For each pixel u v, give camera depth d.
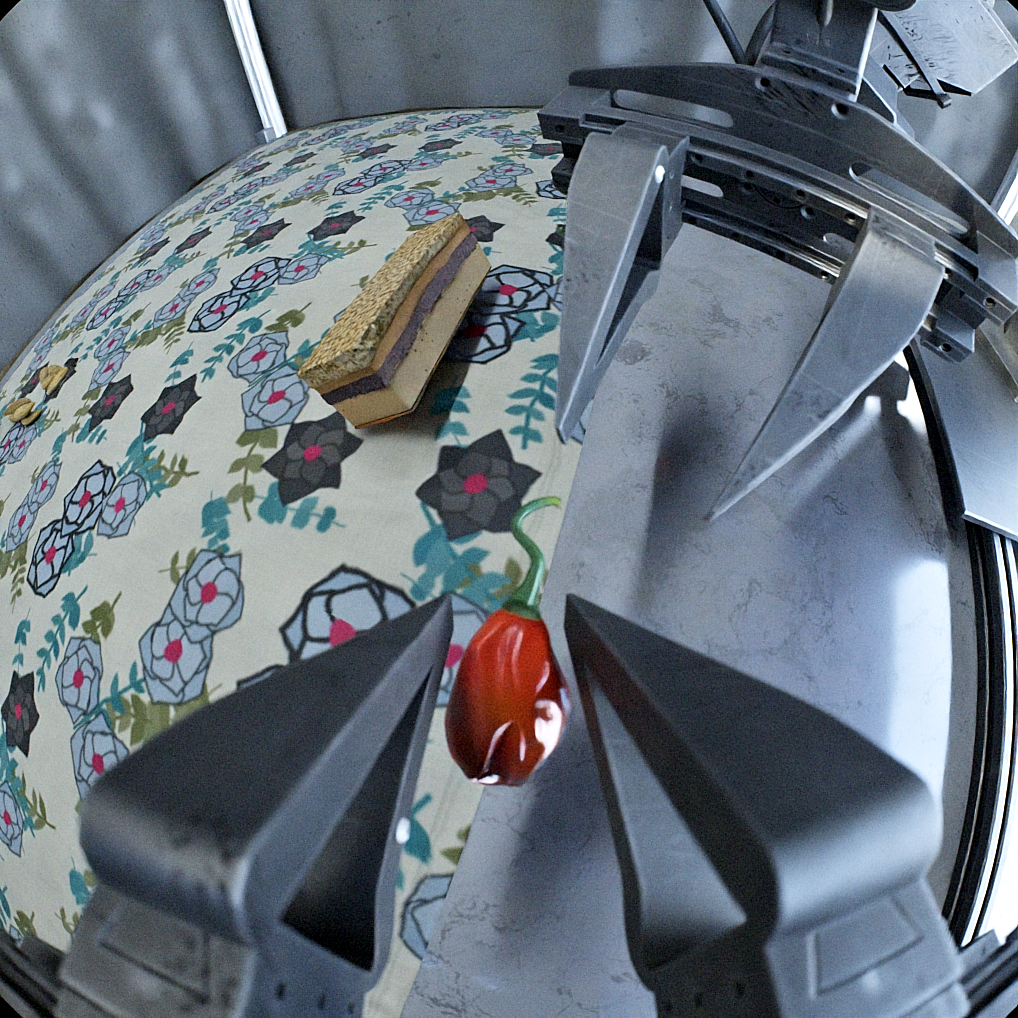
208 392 0.241
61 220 0.332
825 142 0.078
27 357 0.328
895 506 0.179
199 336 0.273
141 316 0.307
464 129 0.463
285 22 0.401
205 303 0.297
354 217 0.339
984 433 0.167
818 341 0.072
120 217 0.428
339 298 0.274
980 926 0.061
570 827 0.130
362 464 0.205
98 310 0.338
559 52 0.436
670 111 0.471
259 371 0.244
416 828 0.131
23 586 0.181
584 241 0.089
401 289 0.182
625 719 0.058
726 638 0.158
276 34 0.421
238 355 0.255
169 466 0.215
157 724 0.147
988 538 0.148
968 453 0.162
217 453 0.216
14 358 0.380
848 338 0.069
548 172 0.363
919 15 0.050
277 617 0.171
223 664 0.161
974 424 0.171
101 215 0.391
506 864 0.125
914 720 0.131
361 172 0.404
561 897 0.118
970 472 0.156
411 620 0.078
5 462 0.240
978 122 0.236
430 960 0.106
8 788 0.118
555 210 0.318
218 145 0.522
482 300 0.259
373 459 0.206
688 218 0.118
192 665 0.161
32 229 0.299
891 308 0.064
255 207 0.394
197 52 0.363
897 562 0.165
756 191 0.109
